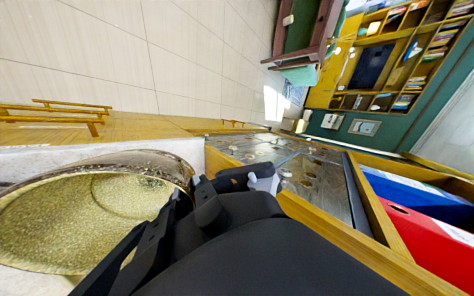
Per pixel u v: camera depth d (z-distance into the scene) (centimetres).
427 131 235.9
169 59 81.2
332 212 17.7
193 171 14.6
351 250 12.7
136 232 6.4
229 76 123.2
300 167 33.4
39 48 48.4
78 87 58.3
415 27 210.8
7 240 6.7
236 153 36.5
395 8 222.7
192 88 99.3
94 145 18.8
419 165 176.6
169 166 10.0
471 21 178.2
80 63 56.4
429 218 22.7
